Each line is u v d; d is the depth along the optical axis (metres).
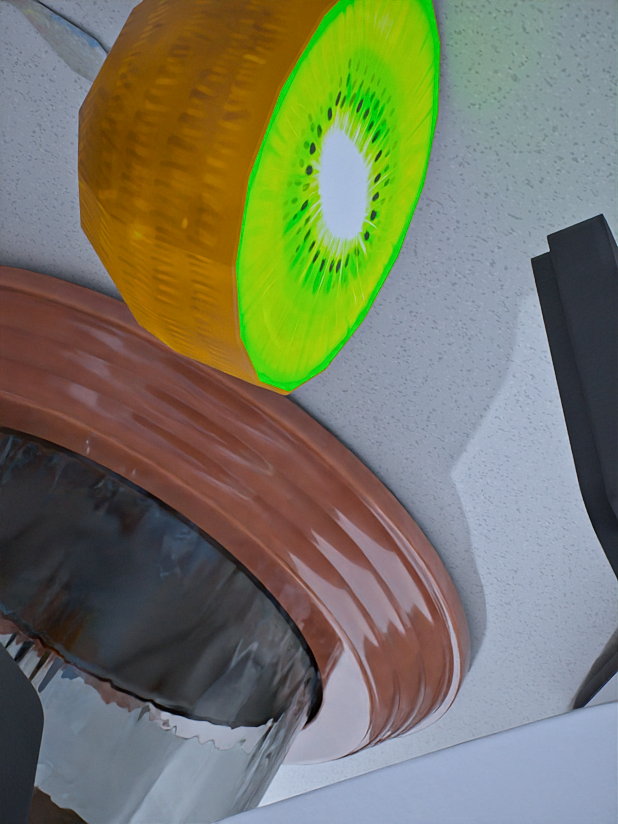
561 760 0.091
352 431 0.327
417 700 0.369
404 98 0.236
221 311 0.212
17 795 0.174
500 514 0.325
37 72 0.291
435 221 0.271
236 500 0.327
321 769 0.458
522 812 0.089
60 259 0.331
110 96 0.214
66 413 0.330
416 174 0.249
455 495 0.327
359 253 0.239
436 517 0.336
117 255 0.218
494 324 0.283
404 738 0.419
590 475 0.129
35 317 0.333
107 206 0.214
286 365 0.229
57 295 0.331
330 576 0.335
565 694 0.365
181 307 0.215
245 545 0.334
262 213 0.208
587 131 0.241
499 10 0.232
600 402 0.133
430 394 0.306
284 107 0.204
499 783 0.091
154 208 0.209
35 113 0.300
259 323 0.218
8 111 0.303
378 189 0.238
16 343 0.334
